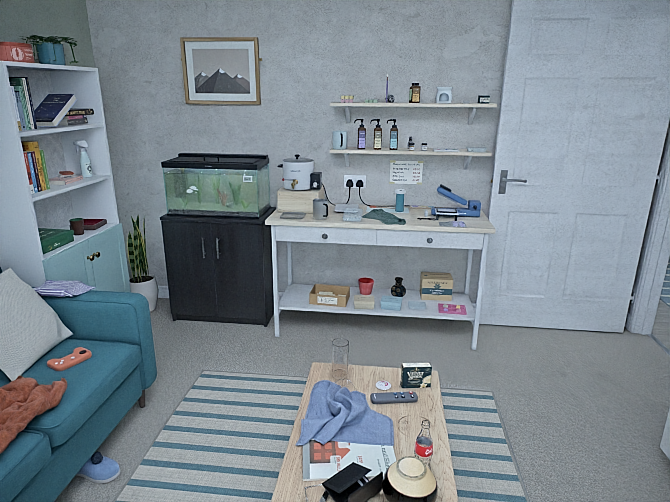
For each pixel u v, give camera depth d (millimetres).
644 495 1919
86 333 2238
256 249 3058
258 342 3042
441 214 2967
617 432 2267
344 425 1604
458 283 3370
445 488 1365
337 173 3237
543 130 2859
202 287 3188
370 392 1792
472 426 2293
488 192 3154
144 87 3218
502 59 2904
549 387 2602
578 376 2705
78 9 3030
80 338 2255
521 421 2334
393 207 3175
